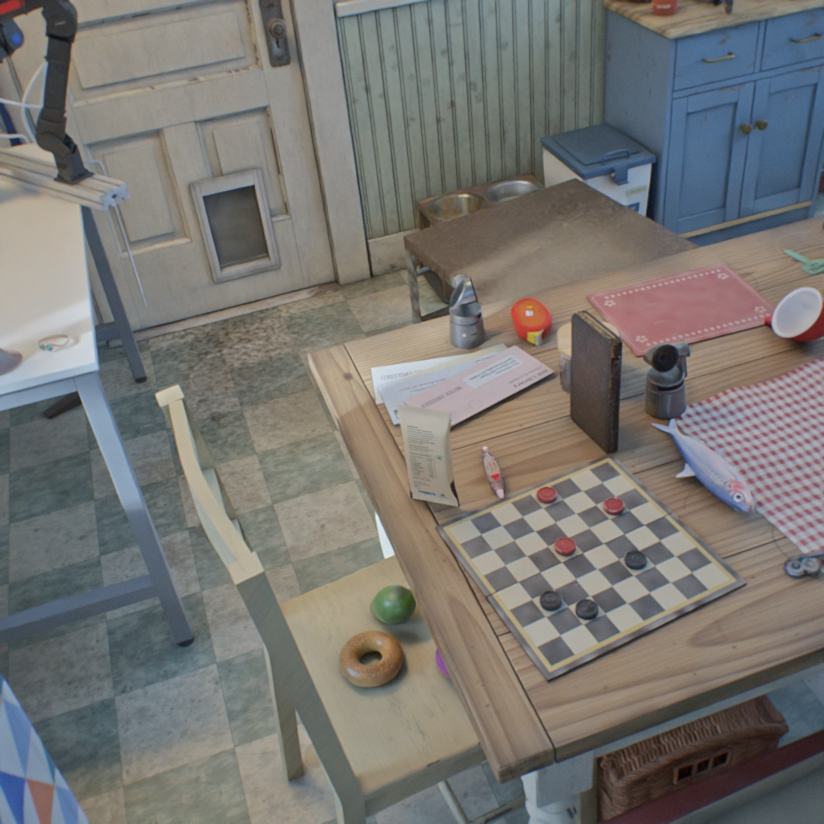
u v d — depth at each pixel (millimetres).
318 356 1725
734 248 1887
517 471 1433
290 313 3293
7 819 501
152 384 3032
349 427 1554
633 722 1091
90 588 2358
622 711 1095
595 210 2729
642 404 1530
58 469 2739
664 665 1138
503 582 1259
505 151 3332
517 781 1849
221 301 3311
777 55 2988
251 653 2153
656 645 1162
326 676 1529
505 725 1095
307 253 3314
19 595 2362
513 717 1102
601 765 1568
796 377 1545
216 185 3062
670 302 1747
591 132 3228
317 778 1894
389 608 1543
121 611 2289
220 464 2688
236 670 2120
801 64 3039
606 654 1159
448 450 1311
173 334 3257
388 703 1478
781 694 1944
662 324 1693
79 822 637
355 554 2365
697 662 1137
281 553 2391
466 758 1441
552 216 2724
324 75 2965
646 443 1455
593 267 2480
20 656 2209
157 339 3241
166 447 2772
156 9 2725
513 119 3272
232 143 3016
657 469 1407
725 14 2877
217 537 1130
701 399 1526
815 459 1388
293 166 3119
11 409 2997
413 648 1557
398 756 1404
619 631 1179
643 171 3074
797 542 1269
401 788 1409
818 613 1177
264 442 2747
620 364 1349
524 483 1411
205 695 2075
